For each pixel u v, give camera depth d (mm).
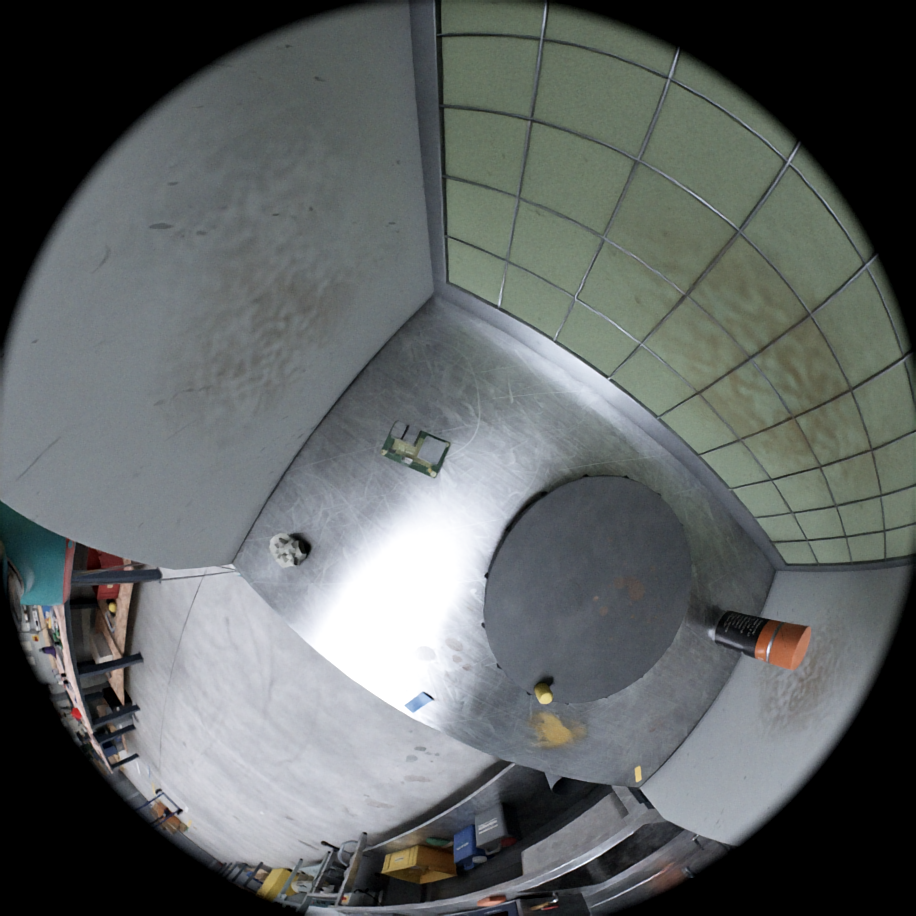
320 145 110
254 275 162
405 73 78
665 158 84
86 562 798
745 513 320
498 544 353
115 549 131
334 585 342
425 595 341
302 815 787
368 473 370
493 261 300
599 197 154
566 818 659
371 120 115
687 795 140
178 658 1036
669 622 289
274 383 262
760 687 199
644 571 305
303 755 960
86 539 93
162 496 181
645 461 373
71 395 58
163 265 86
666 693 298
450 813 727
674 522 316
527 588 304
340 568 346
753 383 183
